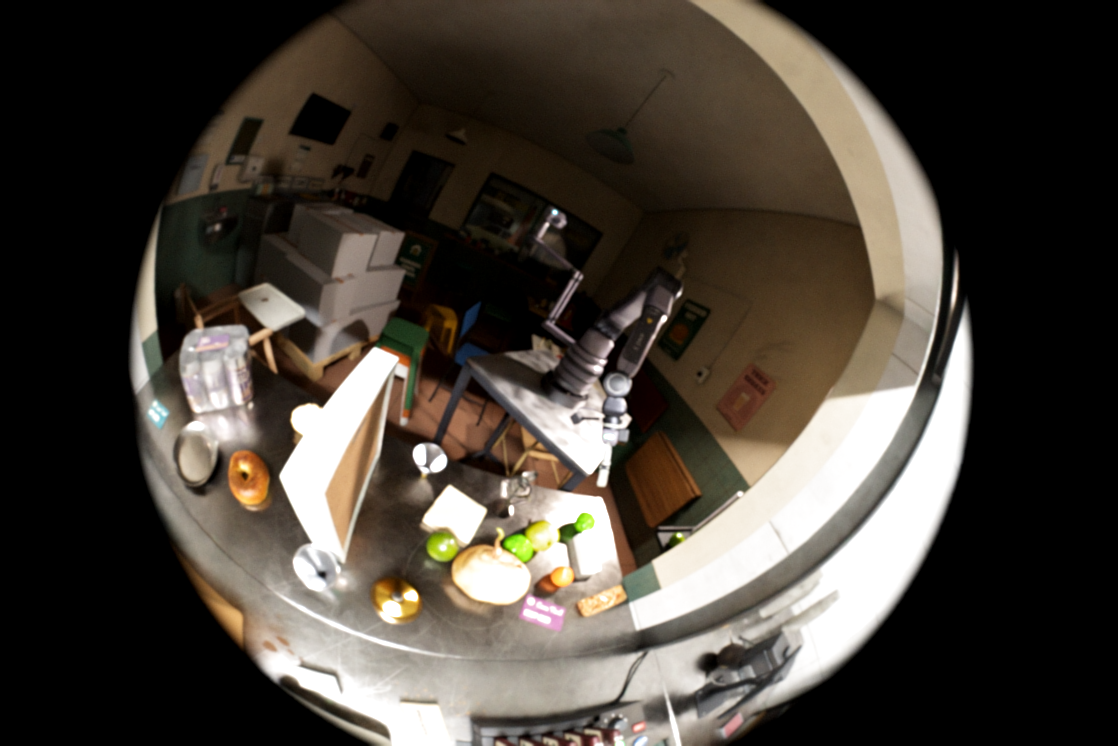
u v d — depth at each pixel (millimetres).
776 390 1212
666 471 1667
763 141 854
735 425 1408
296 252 1151
